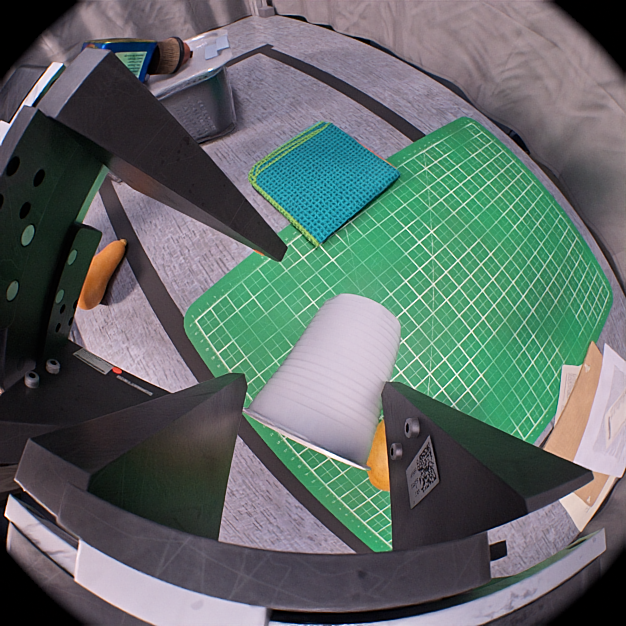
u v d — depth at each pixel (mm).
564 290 320
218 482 81
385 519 282
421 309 328
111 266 339
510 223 343
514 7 134
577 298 317
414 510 64
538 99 274
